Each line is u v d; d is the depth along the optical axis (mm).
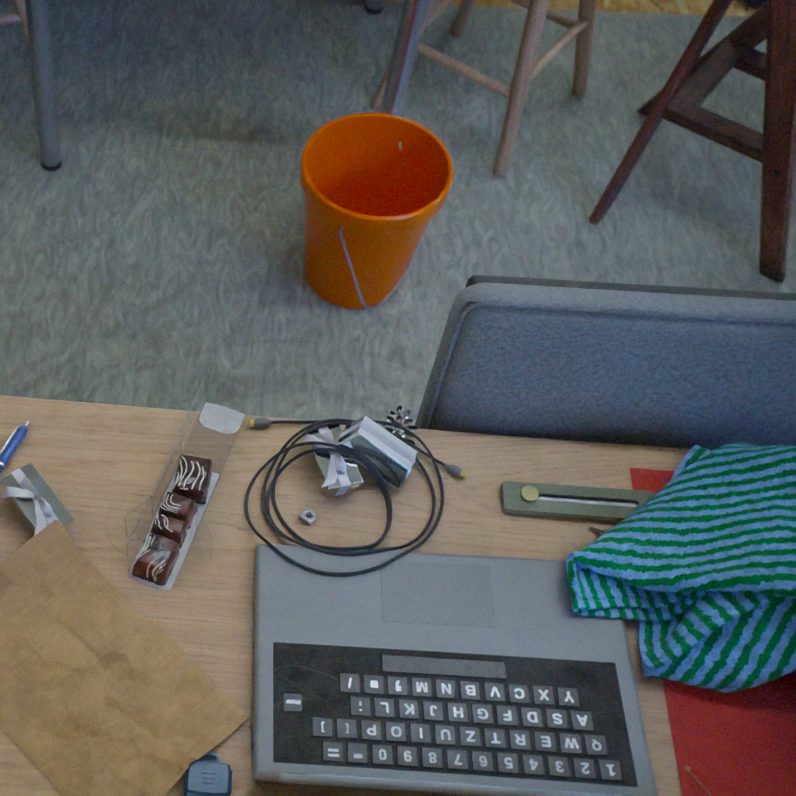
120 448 1168
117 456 1162
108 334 2189
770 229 2223
